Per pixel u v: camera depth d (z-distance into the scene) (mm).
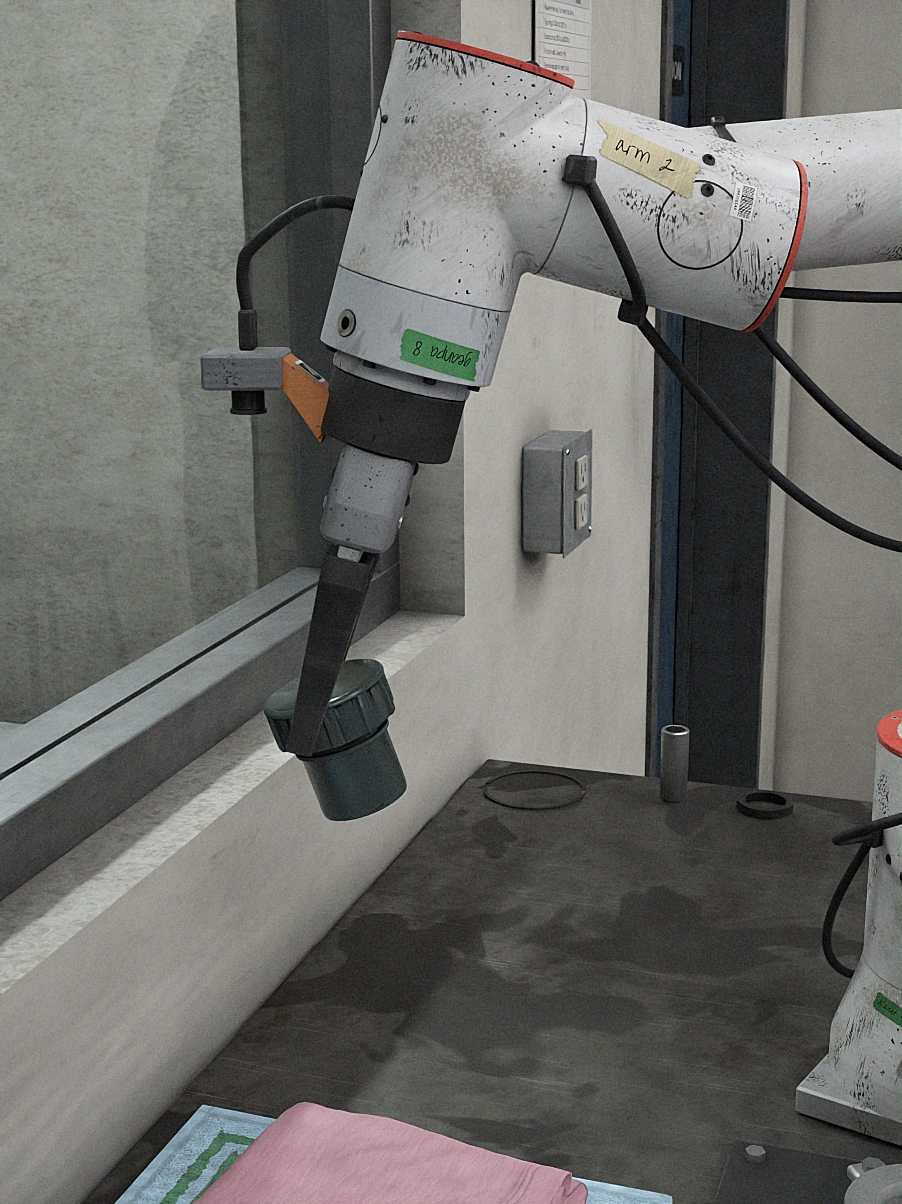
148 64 3615
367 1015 1126
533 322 1634
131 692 1163
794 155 833
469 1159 936
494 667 1602
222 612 1356
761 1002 1137
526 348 1619
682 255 731
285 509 1536
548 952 1210
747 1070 1055
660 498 2222
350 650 1407
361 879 1313
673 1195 931
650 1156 967
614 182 718
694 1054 1074
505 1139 985
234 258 3664
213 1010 1081
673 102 2864
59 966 898
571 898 1295
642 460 2134
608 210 710
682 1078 1047
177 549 3892
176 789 1112
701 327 3084
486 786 1514
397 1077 1051
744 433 3107
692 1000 1141
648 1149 974
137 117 3654
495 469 1556
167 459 3841
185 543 3881
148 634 3975
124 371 3820
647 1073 1053
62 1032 906
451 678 1483
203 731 1171
